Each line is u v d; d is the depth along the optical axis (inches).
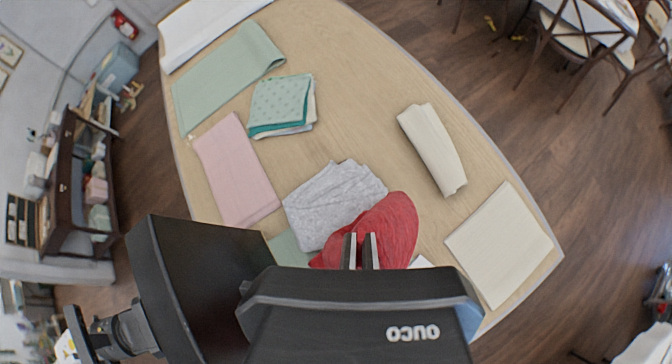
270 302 3.59
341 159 22.03
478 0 58.85
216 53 30.83
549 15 31.61
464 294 3.25
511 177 17.85
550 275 35.07
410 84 22.59
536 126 44.77
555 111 44.05
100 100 86.53
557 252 14.67
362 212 19.01
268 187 22.67
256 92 26.11
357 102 23.31
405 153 20.83
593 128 39.29
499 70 50.86
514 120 46.70
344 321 3.21
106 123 77.38
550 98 45.21
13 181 31.30
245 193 23.11
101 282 55.61
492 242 16.75
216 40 32.32
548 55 48.08
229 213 22.88
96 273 53.72
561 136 42.17
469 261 16.84
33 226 33.84
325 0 29.31
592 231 33.66
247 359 2.55
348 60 25.07
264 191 22.65
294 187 22.31
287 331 3.05
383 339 2.81
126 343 9.74
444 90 21.57
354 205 19.33
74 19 54.73
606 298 26.30
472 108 50.10
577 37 28.60
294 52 27.25
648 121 29.97
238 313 3.83
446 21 58.72
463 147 19.70
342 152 22.20
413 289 3.58
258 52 27.58
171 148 68.23
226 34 32.13
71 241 50.00
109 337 9.09
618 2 16.04
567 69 45.34
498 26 54.50
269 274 4.20
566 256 34.85
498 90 49.59
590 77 42.27
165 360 48.60
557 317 31.12
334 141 22.69
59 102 63.01
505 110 47.89
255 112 25.18
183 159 26.70
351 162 21.10
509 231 16.56
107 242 54.97
